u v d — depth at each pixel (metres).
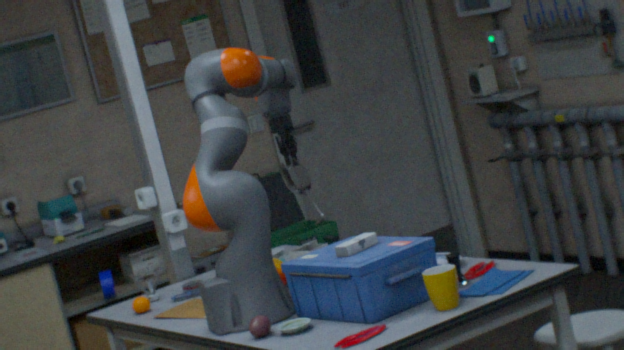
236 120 4.447
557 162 7.446
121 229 6.524
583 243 7.482
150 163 5.269
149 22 7.235
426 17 8.056
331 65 7.862
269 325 4.214
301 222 7.505
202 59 4.540
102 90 7.108
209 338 4.362
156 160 5.281
